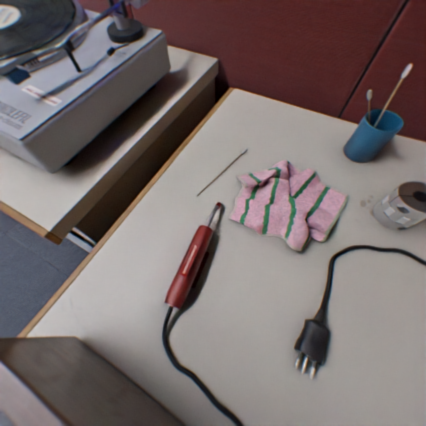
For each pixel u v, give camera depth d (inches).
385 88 17.67
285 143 18.28
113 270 13.80
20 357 7.44
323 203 15.29
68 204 14.42
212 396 10.46
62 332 12.26
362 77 18.05
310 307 12.29
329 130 18.78
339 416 10.14
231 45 20.93
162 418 9.26
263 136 18.78
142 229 15.08
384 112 15.37
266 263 13.59
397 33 15.26
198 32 21.57
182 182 16.82
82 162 16.14
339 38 16.79
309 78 19.76
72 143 14.56
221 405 10.30
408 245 13.73
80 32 14.33
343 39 16.72
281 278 13.11
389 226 14.12
